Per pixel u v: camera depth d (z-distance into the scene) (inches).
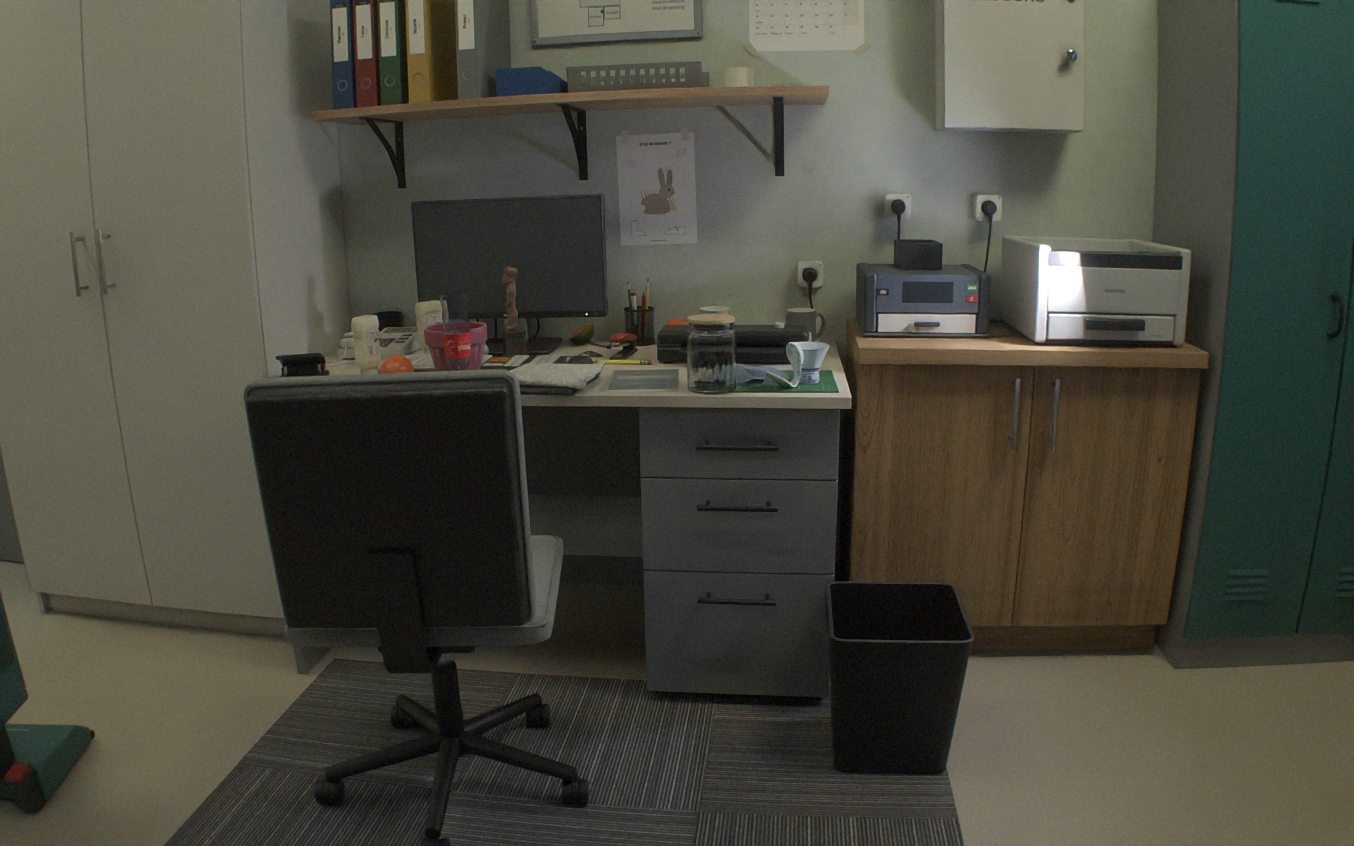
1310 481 77.89
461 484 55.41
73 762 71.46
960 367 82.73
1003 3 84.22
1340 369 75.68
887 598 78.83
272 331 89.80
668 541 80.52
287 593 57.40
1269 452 77.86
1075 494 84.08
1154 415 81.24
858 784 71.26
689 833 66.29
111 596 98.02
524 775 73.74
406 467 54.92
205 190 84.49
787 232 98.51
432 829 62.35
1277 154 71.49
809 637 81.02
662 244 100.60
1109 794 67.30
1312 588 80.28
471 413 53.99
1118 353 79.10
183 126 83.19
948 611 77.68
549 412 104.44
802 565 79.44
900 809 67.79
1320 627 81.08
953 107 87.44
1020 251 85.87
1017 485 84.64
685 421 77.68
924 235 96.62
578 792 69.20
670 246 100.54
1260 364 76.12
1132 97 89.90
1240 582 81.02
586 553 110.75
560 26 95.78
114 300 88.73
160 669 89.78
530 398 77.74
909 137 94.33
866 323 86.73
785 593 80.28
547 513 110.15
